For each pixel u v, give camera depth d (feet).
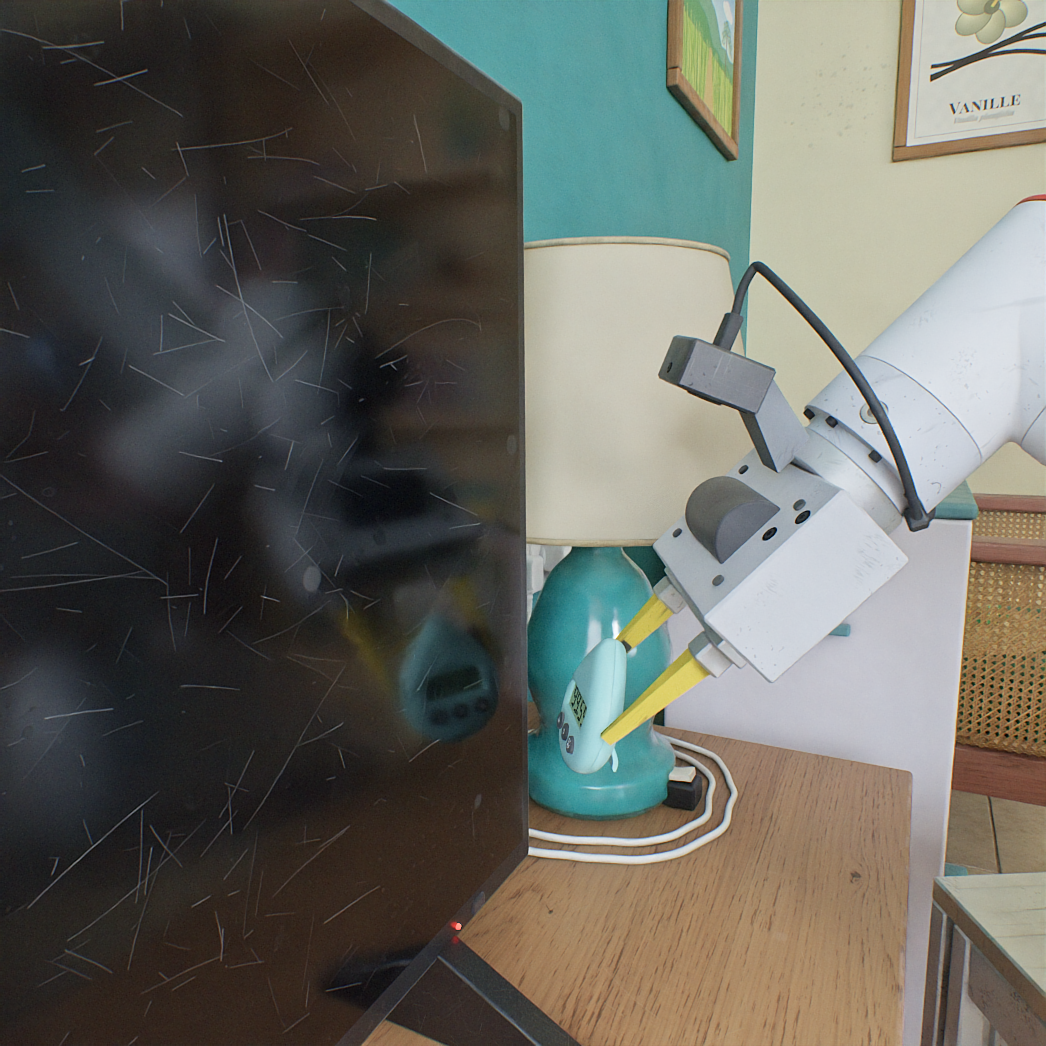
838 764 2.265
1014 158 5.654
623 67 3.769
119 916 0.735
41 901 0.667
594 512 1.621
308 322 0.907
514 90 2.839
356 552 1.012
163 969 0.784
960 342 1.148
